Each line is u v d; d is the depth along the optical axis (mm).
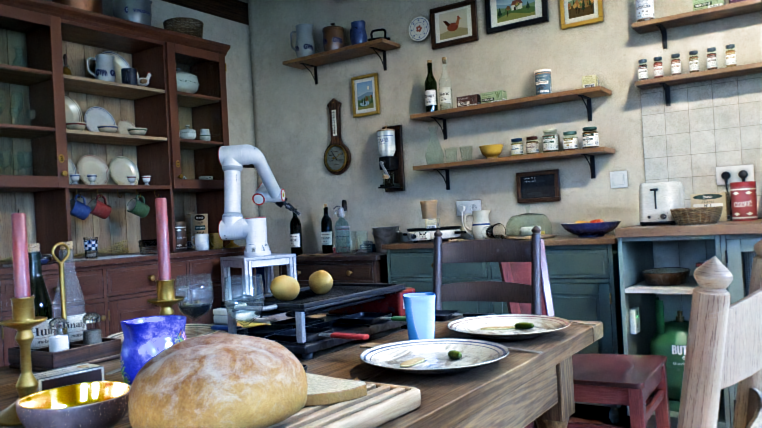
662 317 2931
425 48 4113
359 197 4419
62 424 812
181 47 3994
